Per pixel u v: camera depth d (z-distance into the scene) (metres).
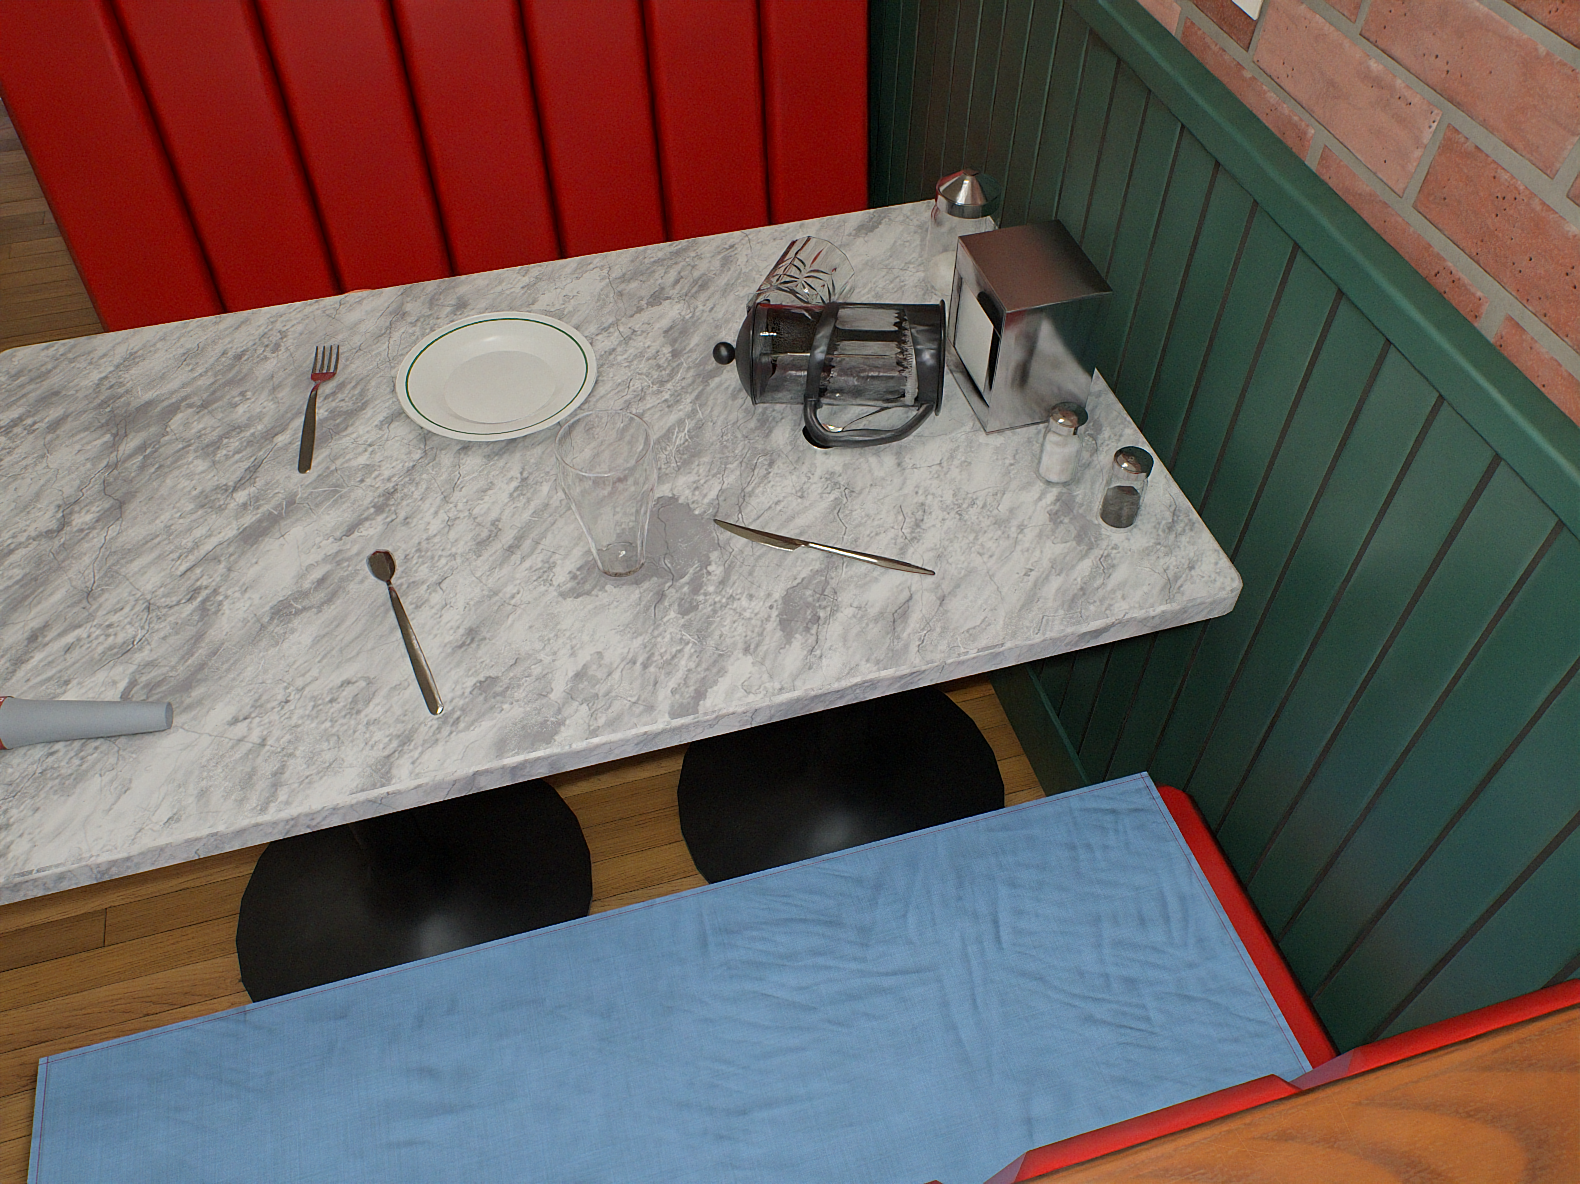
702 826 1.777
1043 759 1.809
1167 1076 1.115
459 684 1.035
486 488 1.183
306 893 1.693
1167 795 1.304
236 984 1.645
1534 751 0.883
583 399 1.234
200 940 1.685
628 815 1.812
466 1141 1.077
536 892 1.700
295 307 1.363
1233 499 1.192
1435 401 0.907
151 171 1.618
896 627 1.076
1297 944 1.248
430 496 1.176
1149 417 1.315
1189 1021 1.148
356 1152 1.071
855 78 1.799
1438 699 0.971
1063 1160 0.532
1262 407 1.115
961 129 1.632
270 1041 1.133
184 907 1.716
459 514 1.161
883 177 1.972
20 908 1.715
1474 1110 0.479
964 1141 1.079
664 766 1.866
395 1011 1.151
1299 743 1.170
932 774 1.817
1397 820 1.050
